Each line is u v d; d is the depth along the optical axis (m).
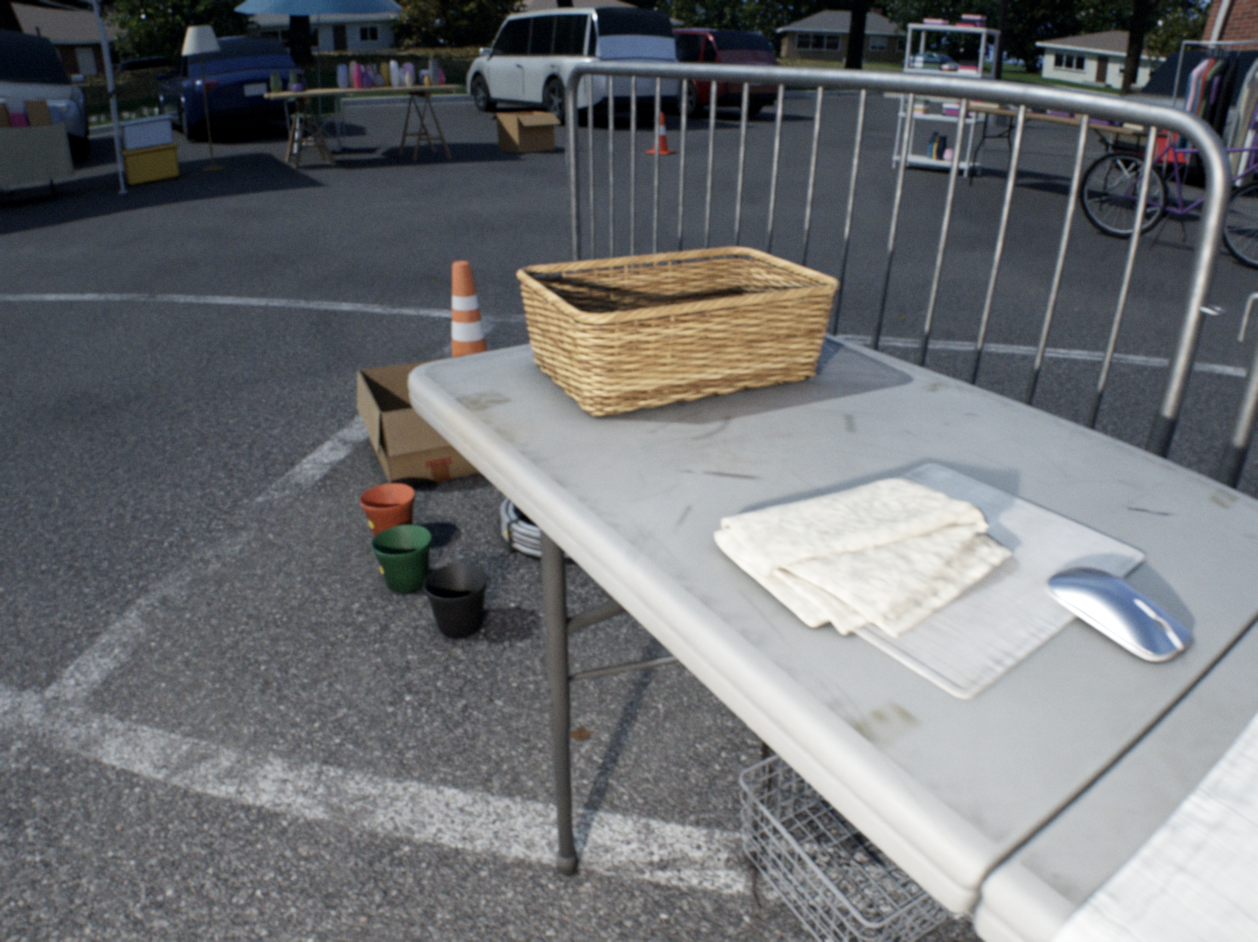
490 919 1.157
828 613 0.594
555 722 1.082
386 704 1.545
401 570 1.819
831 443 0.884
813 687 0.542
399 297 4.094
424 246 5.166
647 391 0.949
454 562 1.976
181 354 3.309
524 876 1.223
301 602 1.827
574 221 2.633
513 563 1.974
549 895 1.195
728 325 0.945
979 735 0.504
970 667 0.557
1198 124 1.047
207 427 2.665
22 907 1.106
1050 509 0.759
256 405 2.834
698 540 0.703
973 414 0.959
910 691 0.540
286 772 1.390
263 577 1.911
